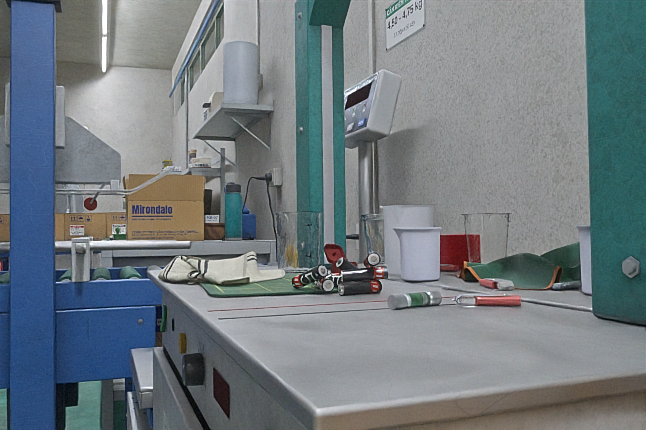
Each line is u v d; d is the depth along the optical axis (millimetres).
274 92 2655
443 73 1341
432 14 1384
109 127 6330
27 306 1447
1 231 4275
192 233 2439
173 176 2404
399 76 1409
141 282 1603
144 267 2174
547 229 1028
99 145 1828
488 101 1184
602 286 428
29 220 1454
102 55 5864
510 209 1122
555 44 1007
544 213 1035
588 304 519
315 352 330
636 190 400
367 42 1724
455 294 614
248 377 432
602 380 271
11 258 1438
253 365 312
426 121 1412
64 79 6188
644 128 394
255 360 314
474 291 653
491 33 1174
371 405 232
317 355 322
